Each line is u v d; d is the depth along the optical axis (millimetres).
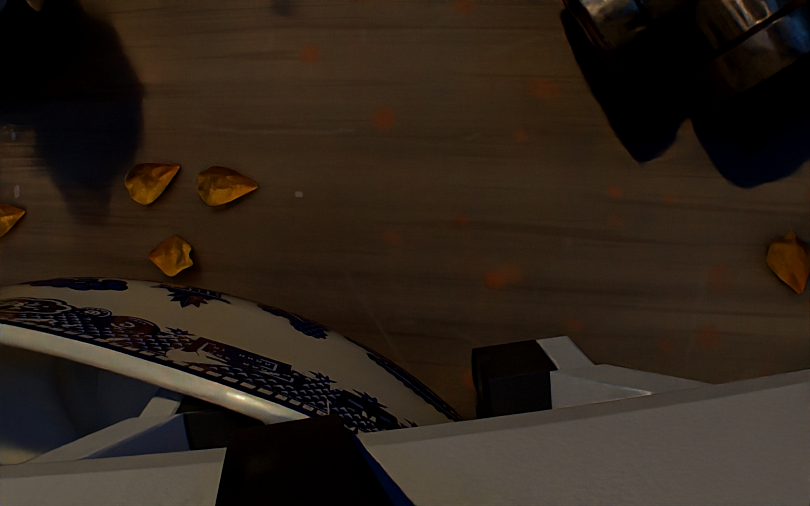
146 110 169
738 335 149
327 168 162
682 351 152
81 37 170
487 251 158
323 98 160
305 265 167
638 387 87
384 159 159
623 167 149
